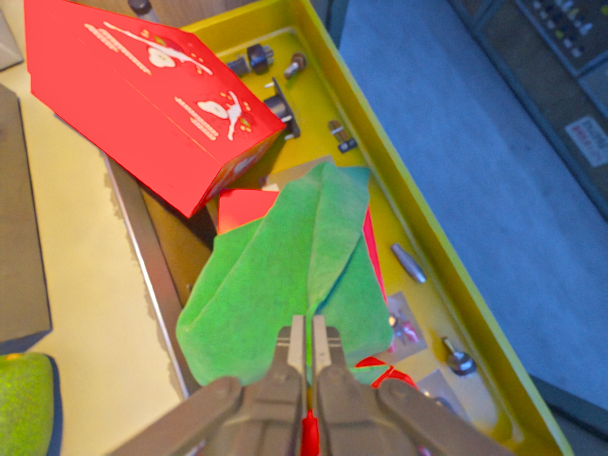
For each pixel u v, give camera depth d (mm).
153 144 156
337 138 312
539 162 1039
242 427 53
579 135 952
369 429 53
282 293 168
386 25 1164
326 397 67
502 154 1043
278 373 74
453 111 1079
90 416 146
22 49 195
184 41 215
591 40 813
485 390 258
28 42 138
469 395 256
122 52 147
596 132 905
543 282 939
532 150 1049
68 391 149
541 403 220
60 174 176
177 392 150
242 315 153
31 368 132
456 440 55
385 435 64
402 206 285
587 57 837
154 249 186
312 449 177
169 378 151
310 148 308
